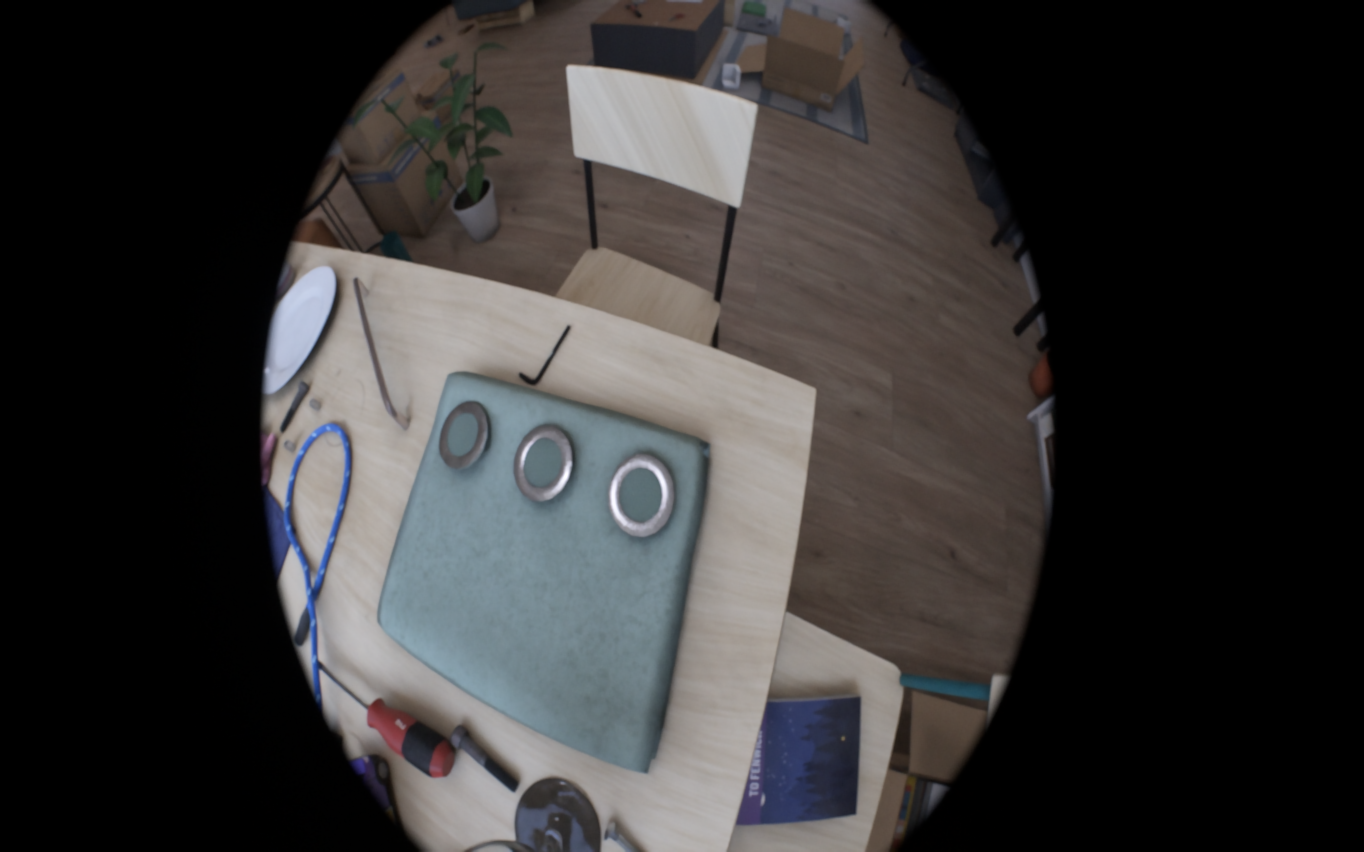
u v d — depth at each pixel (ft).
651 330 1.262
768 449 1.103
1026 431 3.708
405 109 4.039
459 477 1.038
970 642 2.897
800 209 5.059
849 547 3.353
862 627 3.077
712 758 0.815
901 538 3.348
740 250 4.719
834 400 3.915
